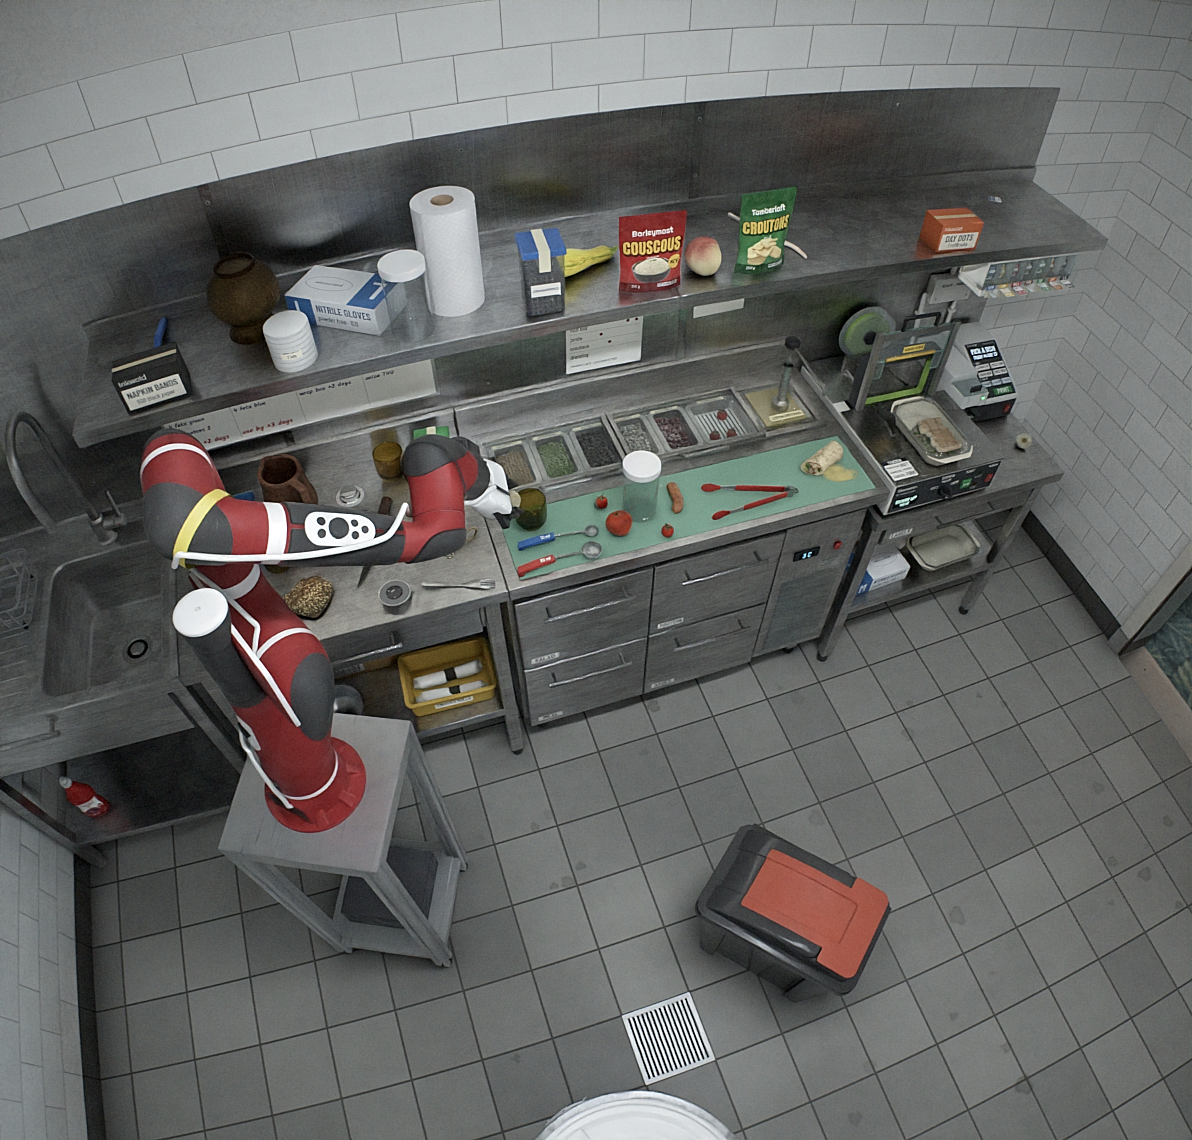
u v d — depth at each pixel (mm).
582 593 2046
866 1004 2132
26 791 2107
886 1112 1948
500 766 2599
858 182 1950
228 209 1532
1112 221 2336
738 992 2165
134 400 1448
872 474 2124
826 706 2726
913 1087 1985
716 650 2504
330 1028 2093
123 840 2409
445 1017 2123
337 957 2218
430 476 1289
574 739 2658
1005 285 1942
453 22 1401
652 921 2295
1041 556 3125
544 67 1525
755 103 1716
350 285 1597
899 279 2270
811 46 1643
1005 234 1888
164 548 1018
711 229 1849
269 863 1537
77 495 1852
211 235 1561
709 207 1888
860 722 2687
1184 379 2262
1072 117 1976
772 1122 1947
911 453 2175
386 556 1218
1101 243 1917
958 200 1991
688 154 1773
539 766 2599
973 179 2039
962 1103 1949
